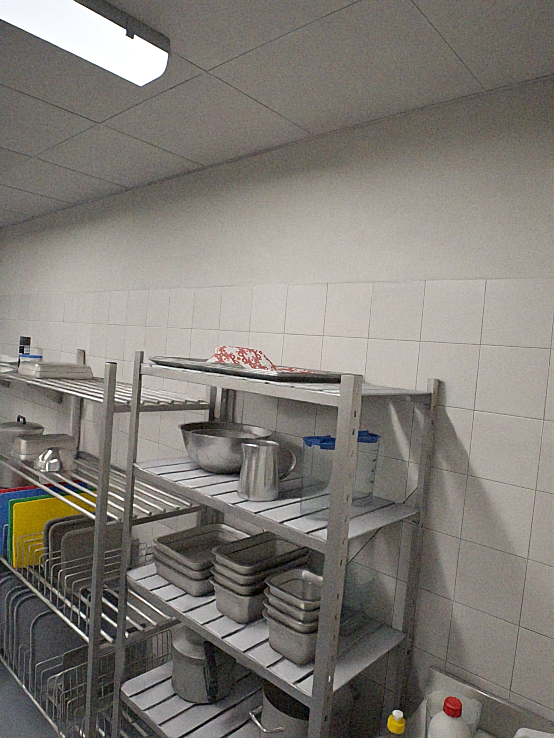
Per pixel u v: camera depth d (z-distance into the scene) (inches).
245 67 53.06
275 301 73.87
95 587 68.03
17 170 93.55
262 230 76.09
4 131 74.96
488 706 50.70
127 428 99.18
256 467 54.97
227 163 81.92
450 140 56.62
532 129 50.69
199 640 67.83
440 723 39.57
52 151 82.14
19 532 89.79
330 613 44.42
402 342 60.02
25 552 90.44
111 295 104.90
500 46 45.31
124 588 66.71
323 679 44.66
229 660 66.78
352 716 62.75
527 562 49.85
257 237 76.75
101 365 106.70
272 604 51.81
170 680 70.18
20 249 139.16
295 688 47.04
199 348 85.10
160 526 91.01
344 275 65.87
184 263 88.60
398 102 57.68
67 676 79.27
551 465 48.73
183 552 69.89
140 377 67.45
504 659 50.84
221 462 63.01
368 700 61.31
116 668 67.69
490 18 41.63
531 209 50.64
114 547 89.30
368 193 63.77
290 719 52.41
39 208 122.13
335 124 64.88
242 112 63.65
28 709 92.66
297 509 53.34
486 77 50.67
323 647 44.79
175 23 46.20
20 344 121.69
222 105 62.15
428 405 56.13
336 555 44.22
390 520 52.13
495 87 52.36
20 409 135.33
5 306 145.26
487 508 52.72
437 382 56.17
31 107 66.15
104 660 84.22
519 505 50.58
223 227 82.03
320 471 67.48
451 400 55.78
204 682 65.49
